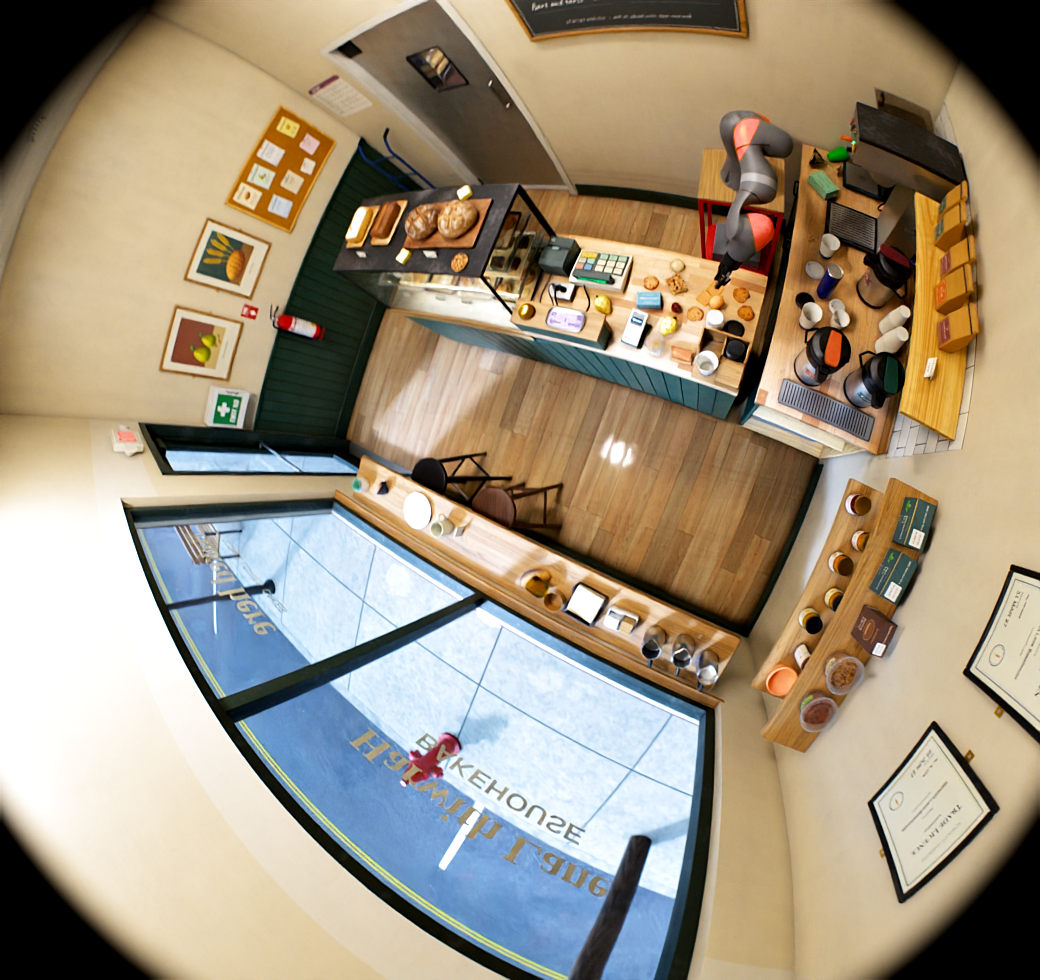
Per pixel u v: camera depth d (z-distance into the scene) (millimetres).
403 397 3403
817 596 1108
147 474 1337
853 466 1414
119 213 1119
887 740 507
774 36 604
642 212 2415
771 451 2134
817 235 1202
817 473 1908
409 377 3371
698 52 894
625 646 1537
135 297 1511
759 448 2169
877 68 438
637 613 1516
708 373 1425
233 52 980
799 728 842
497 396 2976
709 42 806
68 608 511
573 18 896
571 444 2724
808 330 1133
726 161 1263
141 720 439
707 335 1441
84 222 932
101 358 1452
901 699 538
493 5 881
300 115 1759
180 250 1644
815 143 1089
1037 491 290
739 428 2223
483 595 1746
